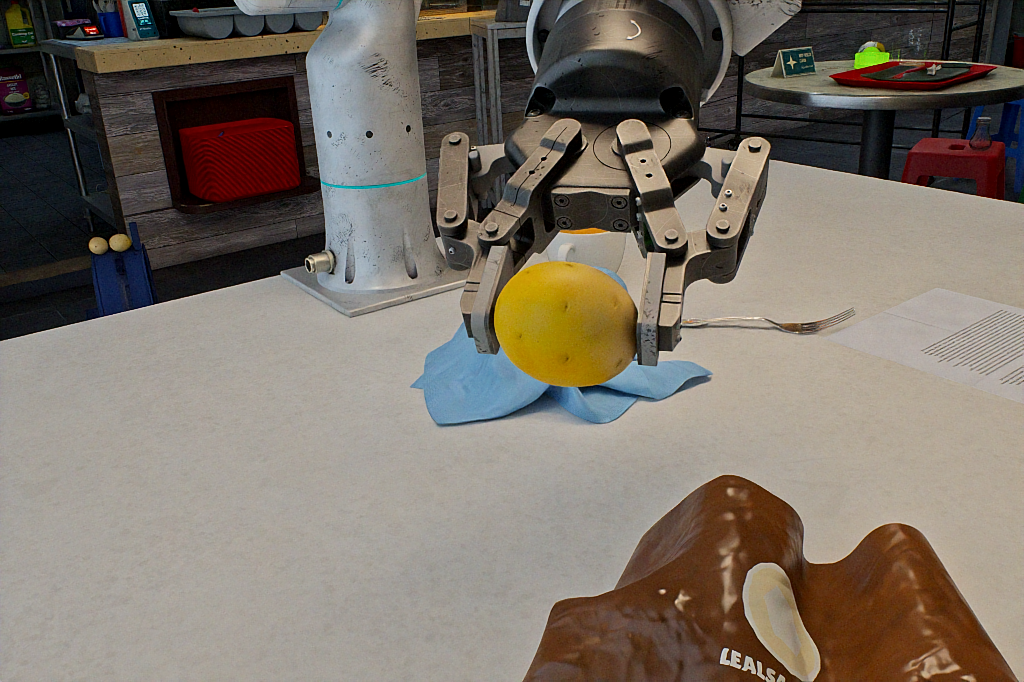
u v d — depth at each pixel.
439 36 3.998
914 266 1.094
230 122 3.776
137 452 0.757
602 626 0.494
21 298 3.428
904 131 5.591
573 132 0.374
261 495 0.687
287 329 0.996
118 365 0.926
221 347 0.958
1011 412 0.753
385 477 0.703
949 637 0.480
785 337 0.916
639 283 1.082
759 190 0.365
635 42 0.381
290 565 0.606
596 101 0.393
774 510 0.547
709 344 0.908
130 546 0.634
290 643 0.536
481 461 0.719
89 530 0.654
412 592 0.574
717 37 0.438
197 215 3.732
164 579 0.598
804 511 0.636
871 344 0.890
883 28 6.094
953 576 0.565
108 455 0.755
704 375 0.827
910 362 0.849
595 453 0.722
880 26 6.068
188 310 1.066
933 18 6.401
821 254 1.150
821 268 1.102
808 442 0.723
